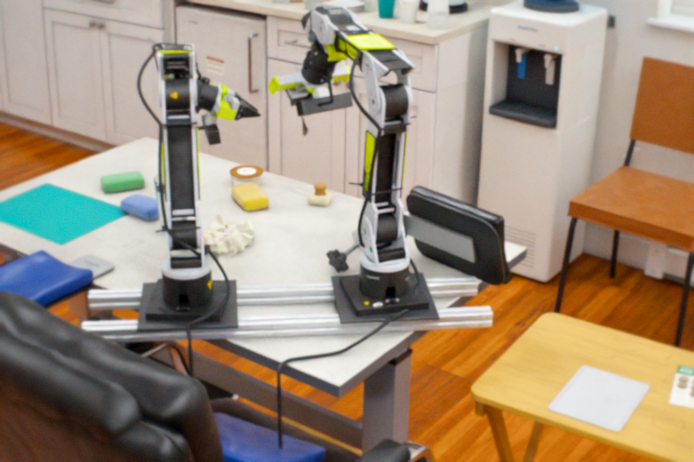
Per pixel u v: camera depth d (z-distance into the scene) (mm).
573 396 1924
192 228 1922
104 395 1385
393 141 1930
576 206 3297
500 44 3593
